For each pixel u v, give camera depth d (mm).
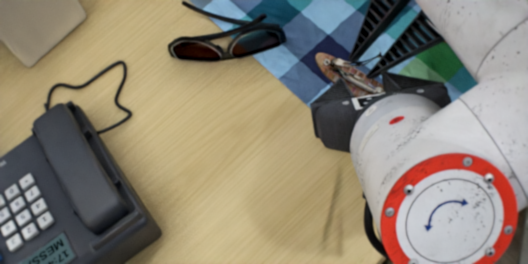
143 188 763
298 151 752
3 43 882
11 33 791
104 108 814
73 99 827
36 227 707
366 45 707
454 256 376
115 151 788
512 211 368
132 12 867
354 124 536
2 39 789
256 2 840
